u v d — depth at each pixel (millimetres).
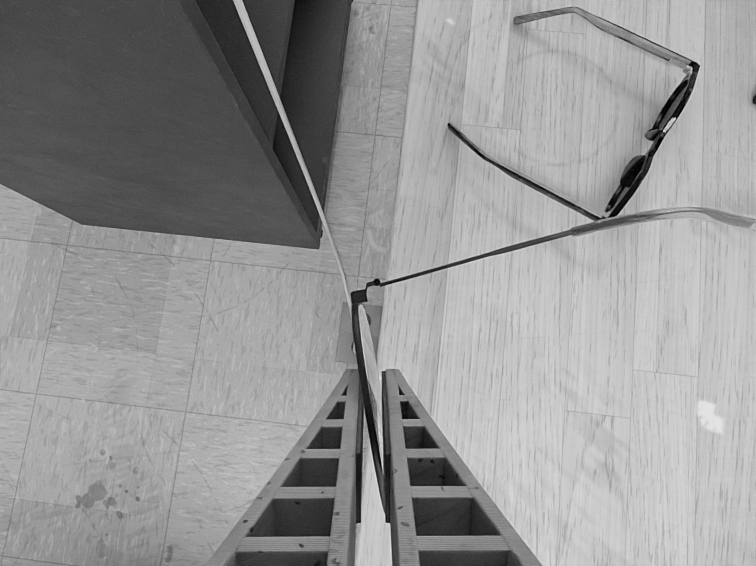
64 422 1145
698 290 415
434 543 84
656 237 422
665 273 418
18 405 1154
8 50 464
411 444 124
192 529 1103
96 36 428
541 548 389
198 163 681
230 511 1107
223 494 1112
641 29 451
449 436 403
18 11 406
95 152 684
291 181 1069
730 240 420
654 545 387
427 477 111
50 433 1142
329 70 1104
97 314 1180
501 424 403
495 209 430
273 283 1180
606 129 438
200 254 1195
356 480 114
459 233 427
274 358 1154
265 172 686
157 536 1103
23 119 607
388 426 125
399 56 1257
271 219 902
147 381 1154
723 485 392
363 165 1217
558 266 421
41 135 648
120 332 1172
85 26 416
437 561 83
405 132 442
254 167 673
